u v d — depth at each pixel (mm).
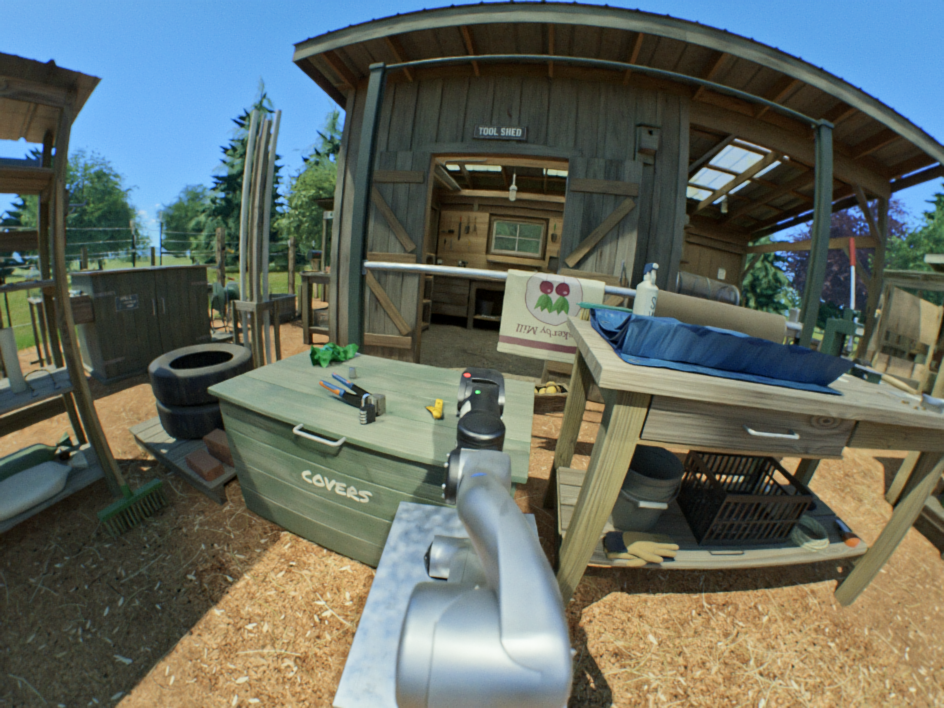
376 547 832
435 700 77
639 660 584
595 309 915
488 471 265
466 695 78
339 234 2834
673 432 541
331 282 2961
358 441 703
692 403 520
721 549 721
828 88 1047
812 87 1206
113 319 1632
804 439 470
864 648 324
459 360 3369
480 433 369
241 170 18062
